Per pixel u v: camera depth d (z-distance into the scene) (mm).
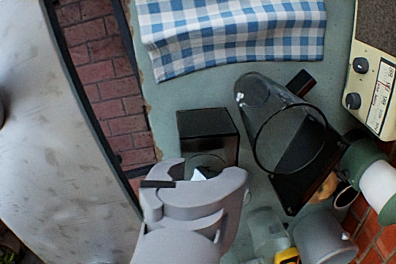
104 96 1231
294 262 638
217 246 177
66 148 376
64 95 330
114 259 559
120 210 464
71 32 1028
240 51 336
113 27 1055
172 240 157
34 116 338
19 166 382
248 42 323
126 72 1183
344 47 347
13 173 388
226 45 324
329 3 306
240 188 226
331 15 317
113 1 817
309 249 500
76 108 344
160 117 377
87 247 523
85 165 399
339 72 371
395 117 268
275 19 299
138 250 159
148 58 328
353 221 577
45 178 403
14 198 421
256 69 355
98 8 993
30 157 375
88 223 476
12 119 333
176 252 146
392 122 273
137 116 1316
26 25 264
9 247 1586
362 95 327
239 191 225
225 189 211
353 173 393
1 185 399
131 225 491
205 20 295
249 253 621
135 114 1311
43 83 314
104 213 464
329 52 351
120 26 875
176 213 184
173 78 348
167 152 412
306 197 368
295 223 576
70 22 1002
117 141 1380
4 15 246
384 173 338
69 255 540
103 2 982
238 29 298
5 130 340
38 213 449
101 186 426
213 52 332
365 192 367
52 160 385
